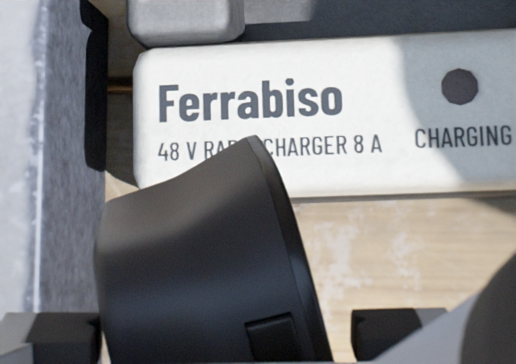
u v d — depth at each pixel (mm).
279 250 173
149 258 179
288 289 171
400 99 411
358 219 465
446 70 411
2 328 187
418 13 449
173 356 173
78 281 435
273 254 173
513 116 404
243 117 416
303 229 467
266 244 174
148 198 208
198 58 424
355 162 408
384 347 181
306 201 452
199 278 173
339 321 458
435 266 457
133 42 492
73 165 435
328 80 415
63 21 430
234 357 170
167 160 417
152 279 176
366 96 412
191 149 417
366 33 450
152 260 178
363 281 460
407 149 407
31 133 407
